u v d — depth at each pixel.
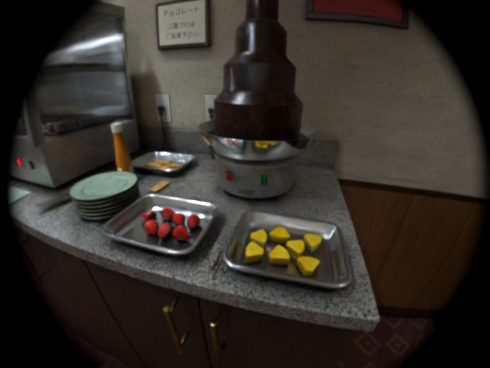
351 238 0.438
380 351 0.938
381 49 0.631
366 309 0.287
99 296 0.510
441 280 0.937
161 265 0.357
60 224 0.438
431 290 0.977
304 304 0.299
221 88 0.815
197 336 0.460
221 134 0.513
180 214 0.451
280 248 0.378
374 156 0.785
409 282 0.987
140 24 0.771
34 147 0.486
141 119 0.957
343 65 0.683
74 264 0.470
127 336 0.593
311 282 0.300
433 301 1.004
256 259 0.367
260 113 0.450
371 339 1.006
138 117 0.957
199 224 0.467
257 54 0.439
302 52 0.697
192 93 0.850
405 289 1.012
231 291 0.317
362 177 0.830
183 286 0.337
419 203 0.813
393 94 0.680
